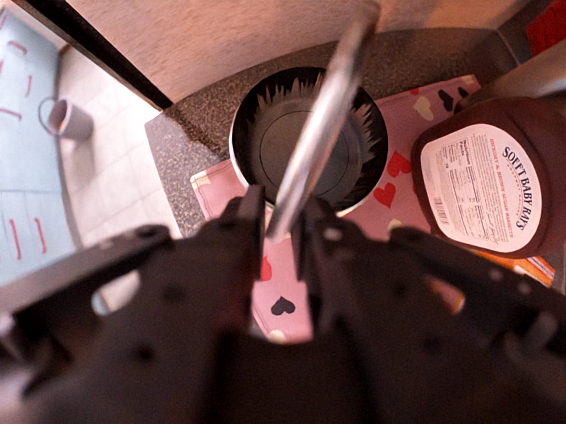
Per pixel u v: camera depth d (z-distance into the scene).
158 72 0.147
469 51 0.200
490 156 0.092
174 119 0.200
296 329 0.201
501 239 0.098
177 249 0.050
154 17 0.094
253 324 0.202
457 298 0.201
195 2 0.098
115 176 1.117
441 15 0.172
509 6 0.123
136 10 0.081
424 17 0.177
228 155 0.201
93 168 1.117
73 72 1.110
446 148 0.133
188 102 0.200
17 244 0.553
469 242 0.137
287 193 0.060
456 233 0.150
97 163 1.116
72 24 0.067
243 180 0.142
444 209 0.154
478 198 0.111
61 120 0.956
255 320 0.202
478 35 0.200
